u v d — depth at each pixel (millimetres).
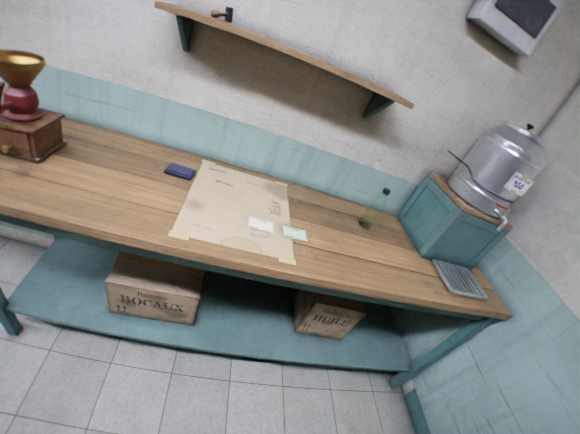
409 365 1546
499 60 974
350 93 1056
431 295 998
